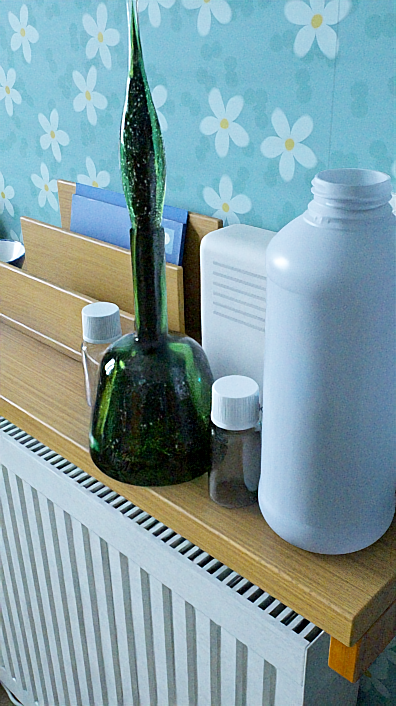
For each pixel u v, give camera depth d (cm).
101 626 85.0
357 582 40.6
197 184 65.7
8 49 79.2
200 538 46.1
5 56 80.0
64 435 54.8
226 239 50.5
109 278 66.5
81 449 53.4
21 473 85.9
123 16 64.9
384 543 43.5
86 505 76.6
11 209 90.6
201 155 64.1
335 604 39.2
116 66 67.8
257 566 42.8
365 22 48.9
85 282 69.6
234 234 51.0
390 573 41.2
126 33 65.4
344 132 53.0
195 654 72.1
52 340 67.9
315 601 40.0
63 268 71.5
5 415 61.1
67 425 56.1
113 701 90.5
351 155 53.3
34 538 90.2
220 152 62.3
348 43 50.3
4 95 82.8
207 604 66.0
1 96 83.4
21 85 79.8
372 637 41.4
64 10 70.3
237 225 53.0
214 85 60.2
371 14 48.4
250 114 58.6
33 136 81.6
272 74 55.7
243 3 55.3
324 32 51.3
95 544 78.3
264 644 61.6
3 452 87.6
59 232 69.7
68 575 86.6
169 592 71.4
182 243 64.0
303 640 58.1
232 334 52.5
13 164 86.6
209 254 51.3
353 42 50.0
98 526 76.3
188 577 66.7
